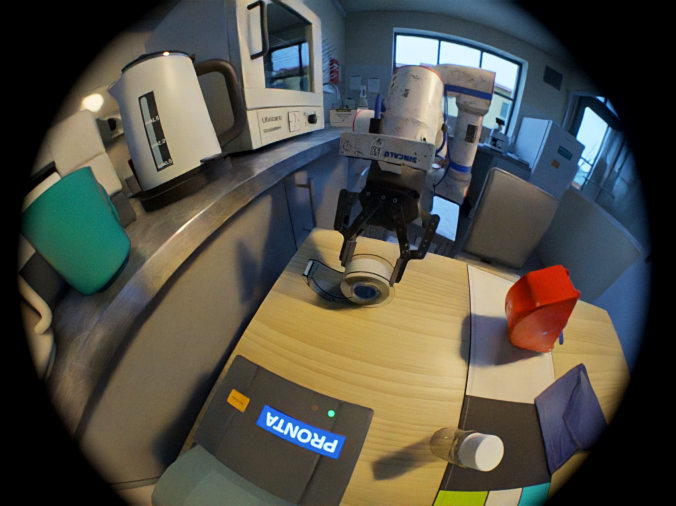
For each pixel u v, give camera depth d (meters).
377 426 0.151
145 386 0.112
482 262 0.718
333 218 0.722
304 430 0.086
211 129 0.191
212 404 0.091
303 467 0.068
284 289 0.291
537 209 0.437
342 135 0.147
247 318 0.328
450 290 0.280
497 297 0.259
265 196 0.300
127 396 0.085
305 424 0.089
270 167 0.233
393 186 0.198
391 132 0.170
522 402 0.124
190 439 0.114
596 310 0.172
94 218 0.056
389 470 0.110
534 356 0.165
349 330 0.242
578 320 0.178
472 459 0.062
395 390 0.180
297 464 0.069
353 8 0.726
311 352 0.220
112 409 0.061
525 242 0.546
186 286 0.182
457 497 0.065
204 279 0.212
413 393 0.175
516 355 0.177
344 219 0.261
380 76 1.412
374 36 1.016
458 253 1.414
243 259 0.288
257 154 0.319
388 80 1.423
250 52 0.169
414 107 0.150
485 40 0.567
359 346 0.225
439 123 0.187
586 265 0.653
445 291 0.280
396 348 0.220
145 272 0.101
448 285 0.288
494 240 0.619
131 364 0.100
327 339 0.233
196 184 0.190
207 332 0.226
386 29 0.907
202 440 0.069
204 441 0.069
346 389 0.186
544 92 0.597
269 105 0.289
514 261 0.625
